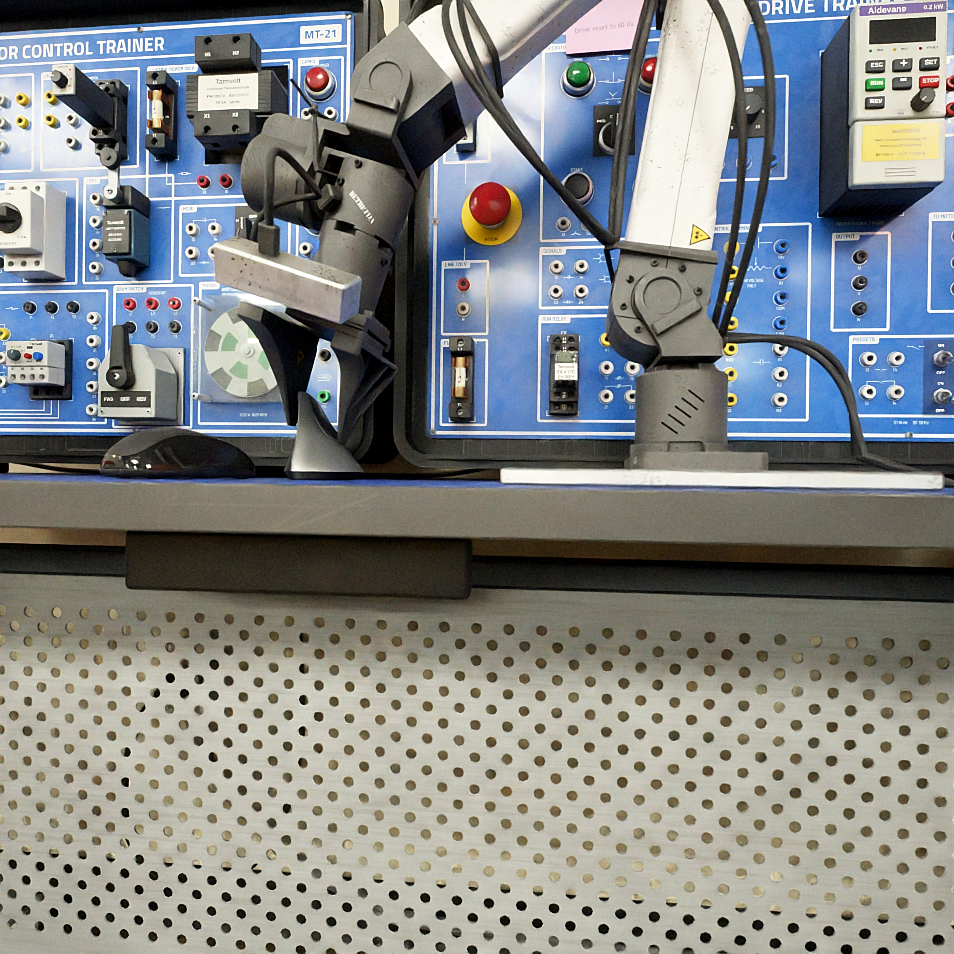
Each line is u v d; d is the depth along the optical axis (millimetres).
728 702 406
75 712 452
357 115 414
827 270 556
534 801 419
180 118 616
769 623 404
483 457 563
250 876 439
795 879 402
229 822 441
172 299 613
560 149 579
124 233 590
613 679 414
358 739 431
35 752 455
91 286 626
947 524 267
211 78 575
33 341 598
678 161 400
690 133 399
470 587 356
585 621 415
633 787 413
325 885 434
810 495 272
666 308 387
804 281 558
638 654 412
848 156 509
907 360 550
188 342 616
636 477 322
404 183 439
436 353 592
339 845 433
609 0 574
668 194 399
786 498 273
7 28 638
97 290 626
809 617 401
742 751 406
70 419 629
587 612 415
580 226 578
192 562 369
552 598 417
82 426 628
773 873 899
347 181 430
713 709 407
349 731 432
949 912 393
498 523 286
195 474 413
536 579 555
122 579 448
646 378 410
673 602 410
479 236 586
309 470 452
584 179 569
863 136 496
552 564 554
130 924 448
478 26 411
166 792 445
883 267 551
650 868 412
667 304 387
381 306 628
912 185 497
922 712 878
